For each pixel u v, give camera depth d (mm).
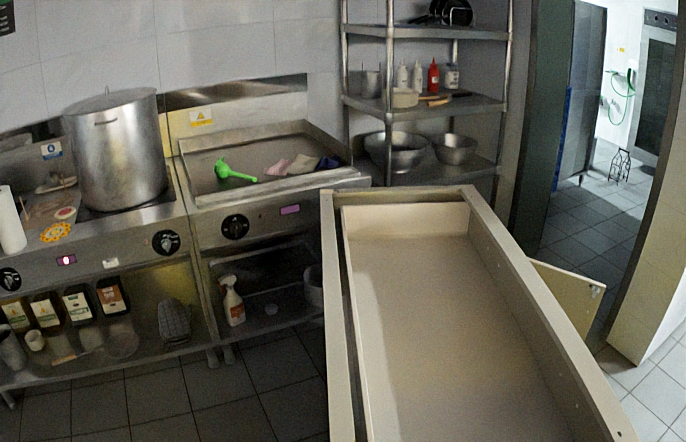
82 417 1532
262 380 1825
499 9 2109
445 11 2046
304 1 2026
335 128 2427
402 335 1118
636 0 3876
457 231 1566
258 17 1971
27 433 1381
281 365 1910
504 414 856
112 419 1552
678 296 1539
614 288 2272
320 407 1691
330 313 938
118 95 1461
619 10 4177
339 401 720
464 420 855
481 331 1112
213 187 1656
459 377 972
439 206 1513
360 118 2466
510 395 904
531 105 2098
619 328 1799
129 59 1790
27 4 1424
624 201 3349
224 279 1784
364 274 1372
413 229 1552
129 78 1830
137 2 1683
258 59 2071
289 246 2491
